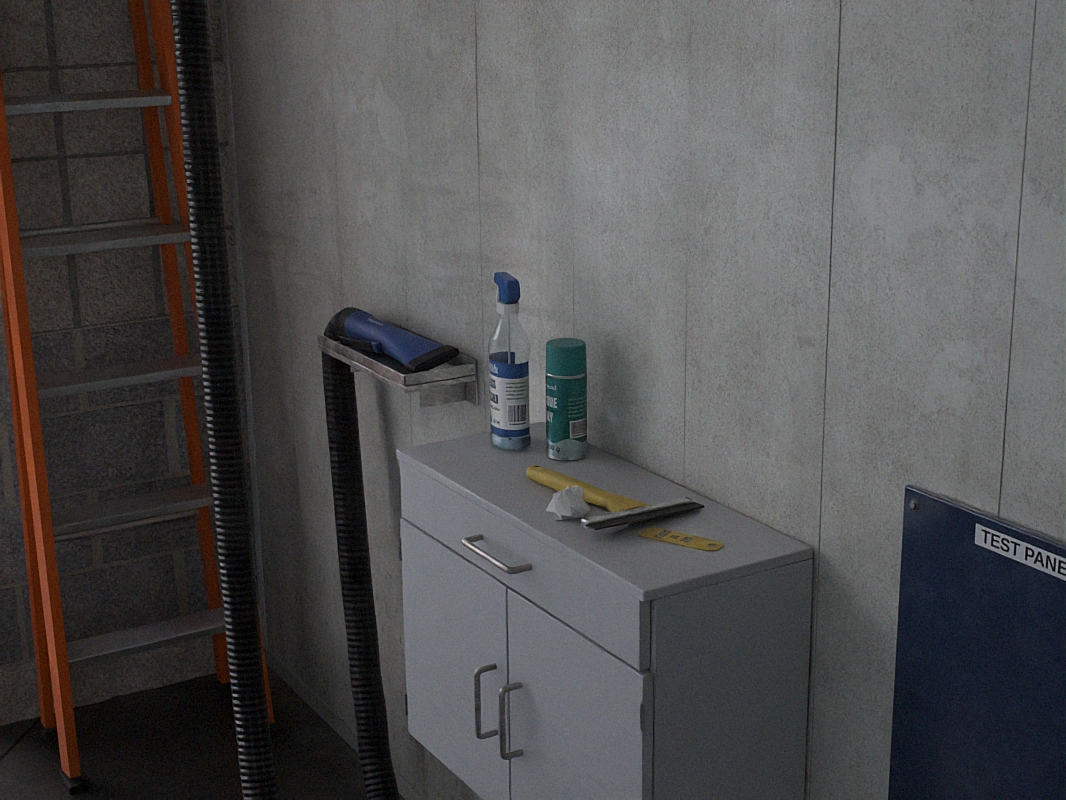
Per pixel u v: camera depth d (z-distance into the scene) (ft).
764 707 7.073
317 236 11.261
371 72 10.101
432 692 8.528
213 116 9.345
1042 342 5.723
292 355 12.034
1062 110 5.484
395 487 10.782
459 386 9.592
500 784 7.990
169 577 13.069
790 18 6.612
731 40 6.963
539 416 8.939
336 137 10.720
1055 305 5.644
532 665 7.496
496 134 8.861
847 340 6.622
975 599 6.152
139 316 12.429
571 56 8.089
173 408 12.755
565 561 7.072
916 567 6.410
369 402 10.937
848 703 6.988
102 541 12.699
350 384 10.604
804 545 7.021
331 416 10.599
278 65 11.392
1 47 11.420
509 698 7.755
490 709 7.954
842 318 6.628
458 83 9.137
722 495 7.550
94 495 12.580
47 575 11.316
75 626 12.717
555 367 8.077
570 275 8.423
